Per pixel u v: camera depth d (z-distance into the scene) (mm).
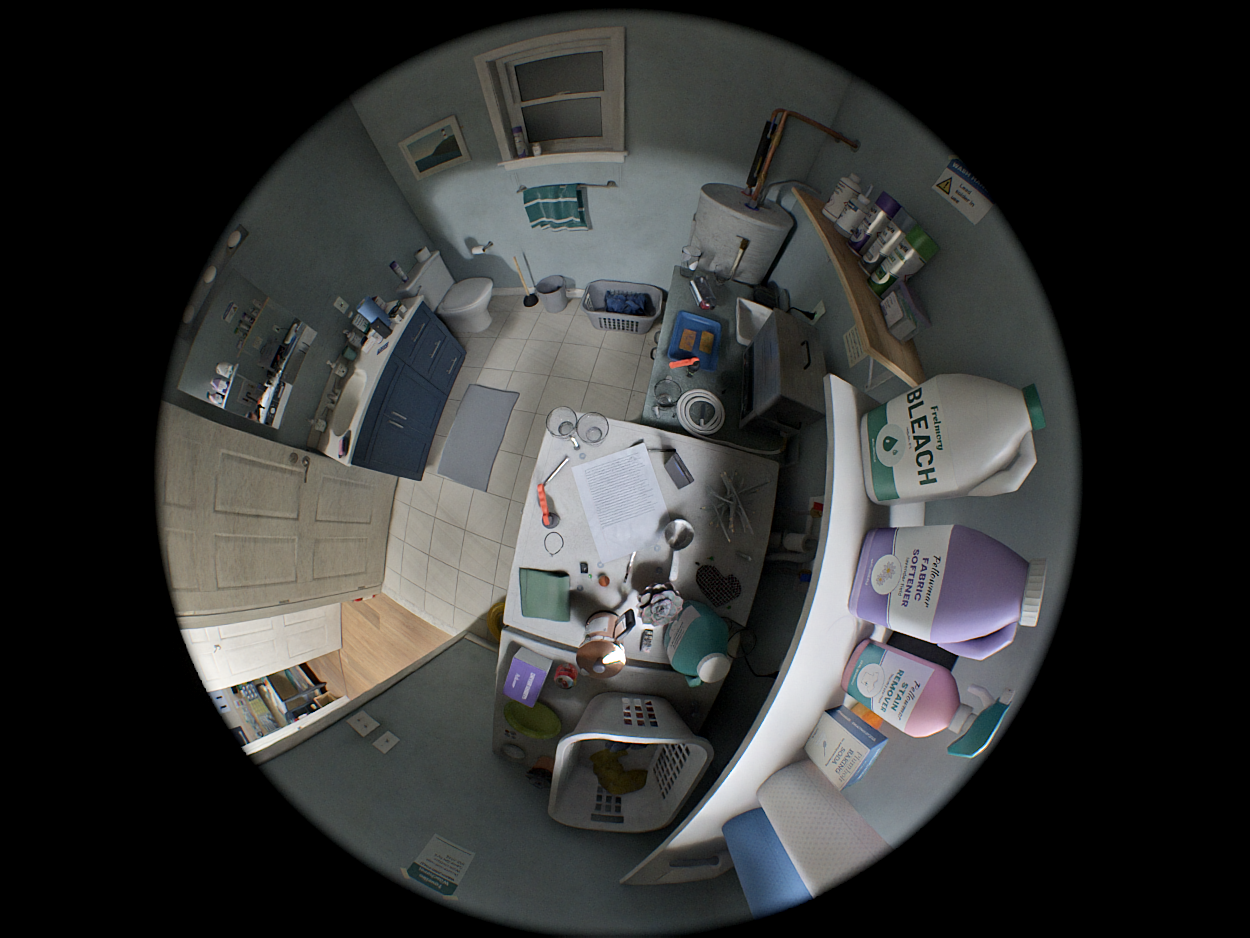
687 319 933
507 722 593
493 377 1880
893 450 209
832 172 322
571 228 1221
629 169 775
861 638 231
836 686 219
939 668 83
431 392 1553
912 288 237
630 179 843
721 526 734
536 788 484
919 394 161
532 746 598
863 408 287
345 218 457
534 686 581
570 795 425
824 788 110
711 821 168
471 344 1943
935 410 138
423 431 1578
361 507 1355
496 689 644
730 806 177
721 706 713
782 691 226
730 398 881
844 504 265
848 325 516
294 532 733
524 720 618
